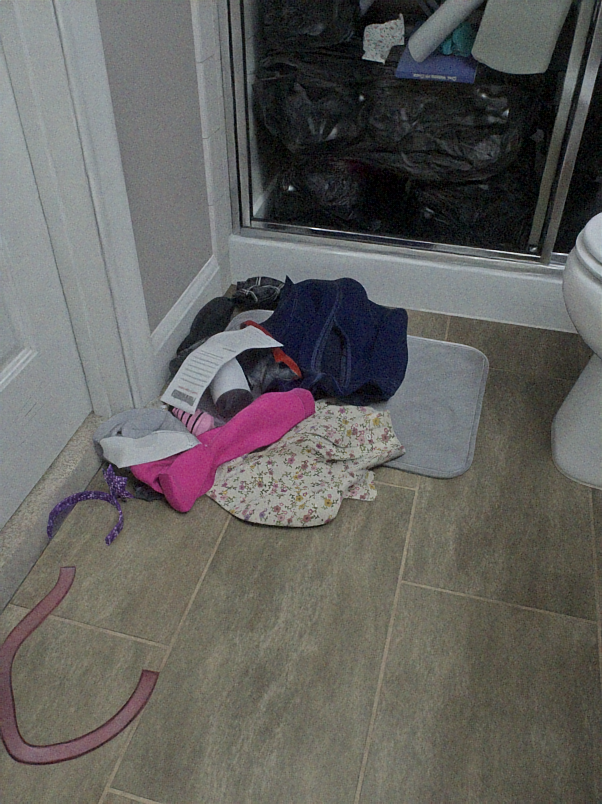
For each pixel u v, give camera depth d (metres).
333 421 1.297
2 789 0.849
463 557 1.129
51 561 1.119
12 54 0.955
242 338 1.429
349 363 1.501
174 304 1.490
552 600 1.066
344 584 1.089
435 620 1.039
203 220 1.568
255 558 1.127
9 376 1.111
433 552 1.137
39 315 1.157
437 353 1.549
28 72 0.967
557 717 0.923
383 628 1.029
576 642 1.010
